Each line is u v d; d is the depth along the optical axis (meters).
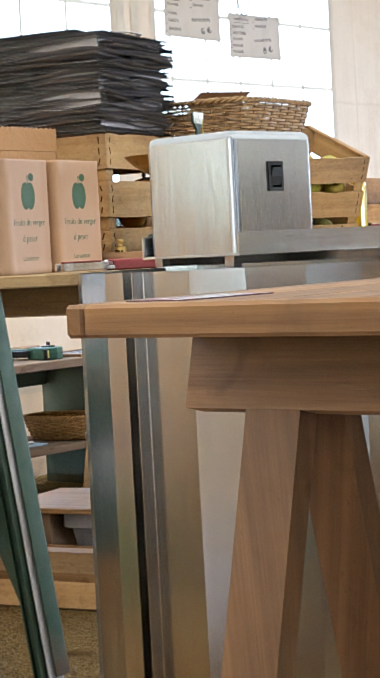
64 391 6.008
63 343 6.343
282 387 1.184
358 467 1.230
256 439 1.190
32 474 2.561
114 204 3.514
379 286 1.208
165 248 2.022
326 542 1.261
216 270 1.879
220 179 1.957
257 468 1.185
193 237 1.991
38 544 2.560
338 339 1.163
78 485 5.934
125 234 3.552
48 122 3.544
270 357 1.194
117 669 2.026
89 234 3.211
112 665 2.038
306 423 1.178
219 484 1.895
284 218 2.007
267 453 1.182
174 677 1.952
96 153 3.498
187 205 1.993
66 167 3.146
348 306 1.009
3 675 3.305
